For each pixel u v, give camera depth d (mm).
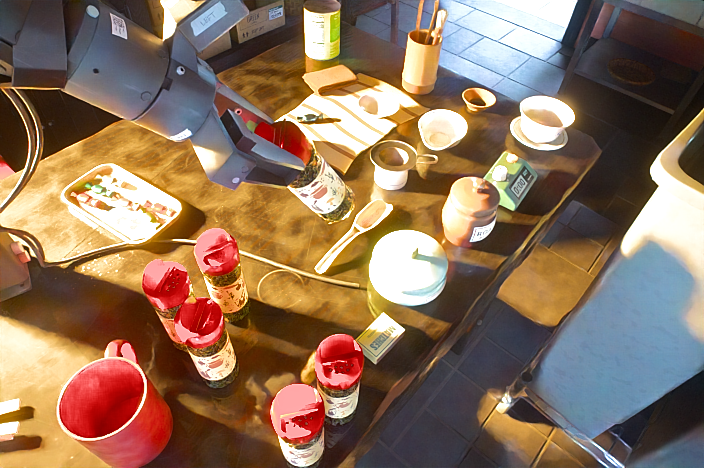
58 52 249
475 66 2446
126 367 472
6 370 544
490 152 838
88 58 260
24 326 582
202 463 490
